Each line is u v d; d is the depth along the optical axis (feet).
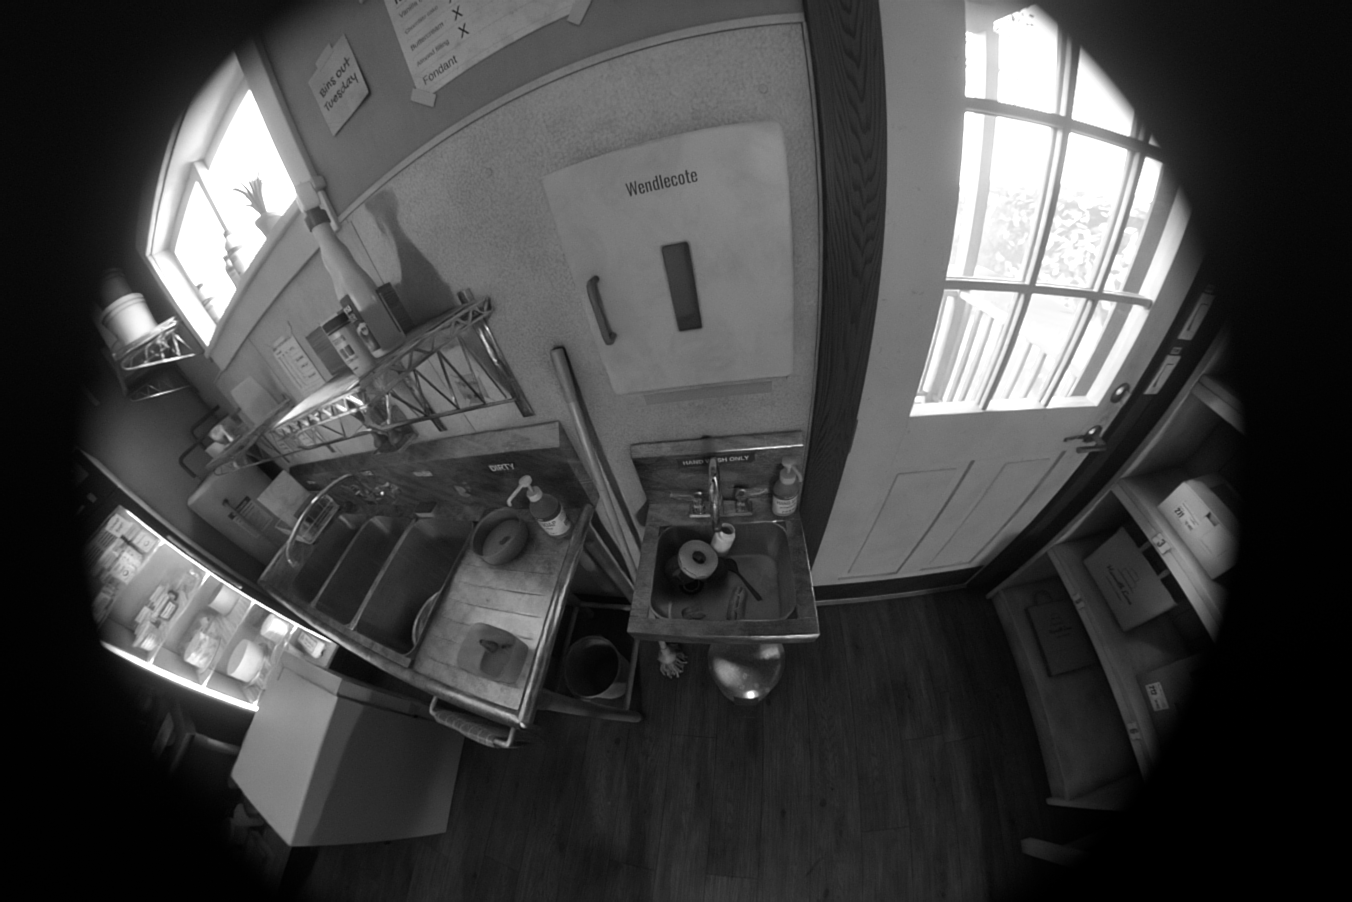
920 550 2.976
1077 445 1.641
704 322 1.261
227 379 2.350
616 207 0.974
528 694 1.585
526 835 2.503
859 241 1.154
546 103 0.917
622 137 1.024
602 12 0.645
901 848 1.681
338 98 0.740
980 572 3.278
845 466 2.234
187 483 2.557
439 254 1.431
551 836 2.497
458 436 2.491
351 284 0.949
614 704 3.756
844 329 1.469
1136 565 1.281
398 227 1.303
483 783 3.029
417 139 0.984
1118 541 1.510
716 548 2.347
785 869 1.894
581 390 2.034
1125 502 1.362
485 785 3.008
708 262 1.085
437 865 2.088
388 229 1.306
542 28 0.683
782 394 1.865
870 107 0.752
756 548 2.522
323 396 1.109
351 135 0.902
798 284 1.397
